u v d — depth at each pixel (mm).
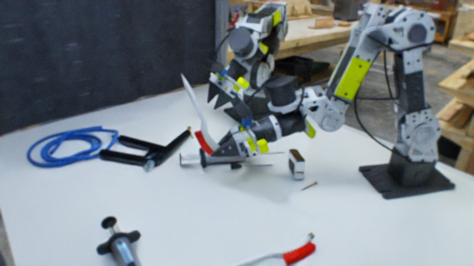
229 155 678
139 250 557
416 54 610
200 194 704
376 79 4394
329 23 3275
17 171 753
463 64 5527
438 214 657
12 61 878
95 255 541
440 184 740
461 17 6424
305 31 3030
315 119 674
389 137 2816
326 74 3626
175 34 1229
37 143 867
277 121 708
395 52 616
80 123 1007
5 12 822
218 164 815
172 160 827
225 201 685
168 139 928
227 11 1279
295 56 3412
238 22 900
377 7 576
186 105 1167
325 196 710
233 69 911
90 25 1004
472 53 1931
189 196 697
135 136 940
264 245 578
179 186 728
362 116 3221
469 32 6394
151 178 753
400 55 666
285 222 633
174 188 721
